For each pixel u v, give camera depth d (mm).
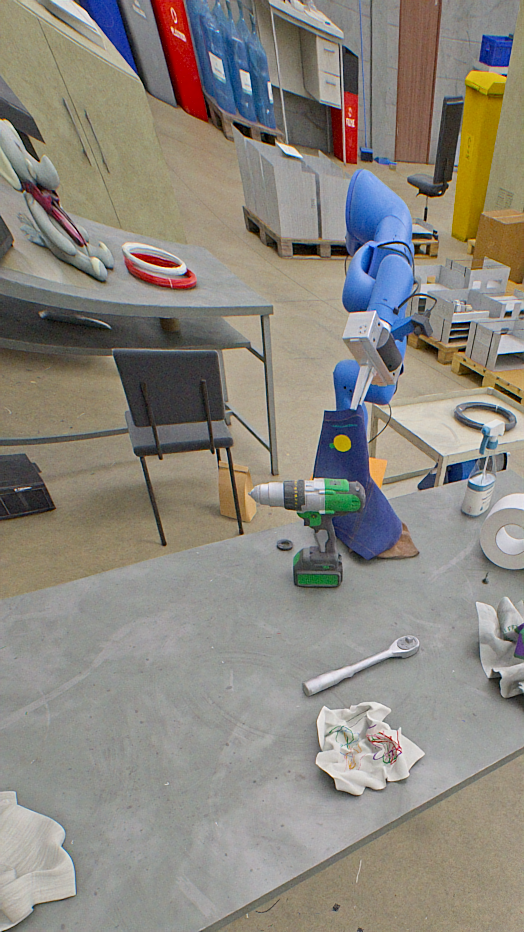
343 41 9967
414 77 10663
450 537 1304
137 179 3972
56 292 2020
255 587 1102
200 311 2245
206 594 1071
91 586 1050
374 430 1966
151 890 691
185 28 8768
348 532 1216
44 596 1017
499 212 6573
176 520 2646
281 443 3289
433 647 1048
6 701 853
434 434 1842
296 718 897
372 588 1144
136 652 952
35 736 818
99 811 752
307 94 9808
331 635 1037
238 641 997
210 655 967
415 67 10626
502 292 4777
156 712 873
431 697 962
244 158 6295
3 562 2309
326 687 935
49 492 2690
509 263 6603
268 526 2699
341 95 9633
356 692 950
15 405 3201
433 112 11007
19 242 2177
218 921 680
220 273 2556
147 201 4027
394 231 1130
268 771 826
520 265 6726
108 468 2898
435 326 4527
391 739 833
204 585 1088
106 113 3840
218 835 751
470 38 10970
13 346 2196
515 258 6617
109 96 3828
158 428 2291
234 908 690
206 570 1119
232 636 1004
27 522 2510
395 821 804
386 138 10718
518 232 6440
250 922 1474
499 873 1648
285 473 3057
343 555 1208
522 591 1197
